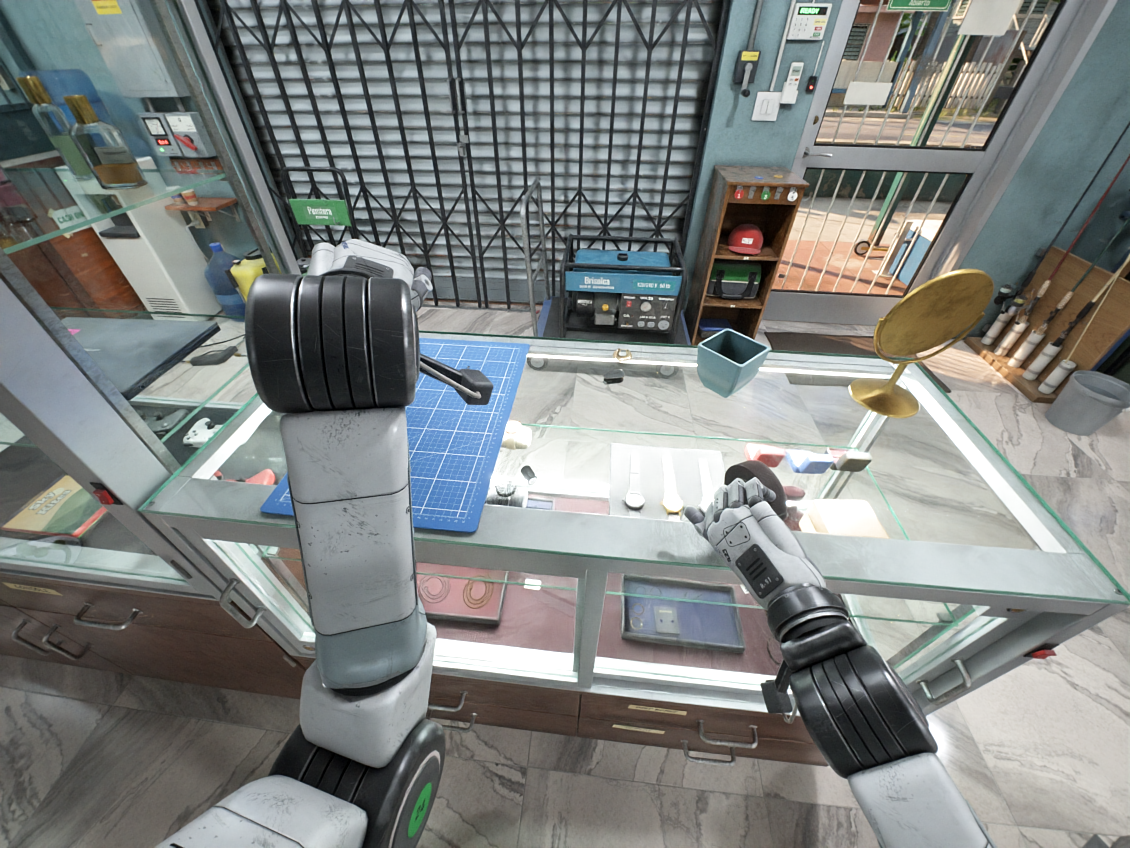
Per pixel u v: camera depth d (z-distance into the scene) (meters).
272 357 0.187
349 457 0.219
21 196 2.146
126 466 0.567
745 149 2.176
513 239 2.670
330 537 0.230
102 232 2.417
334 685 0.262
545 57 2.189
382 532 0.240
